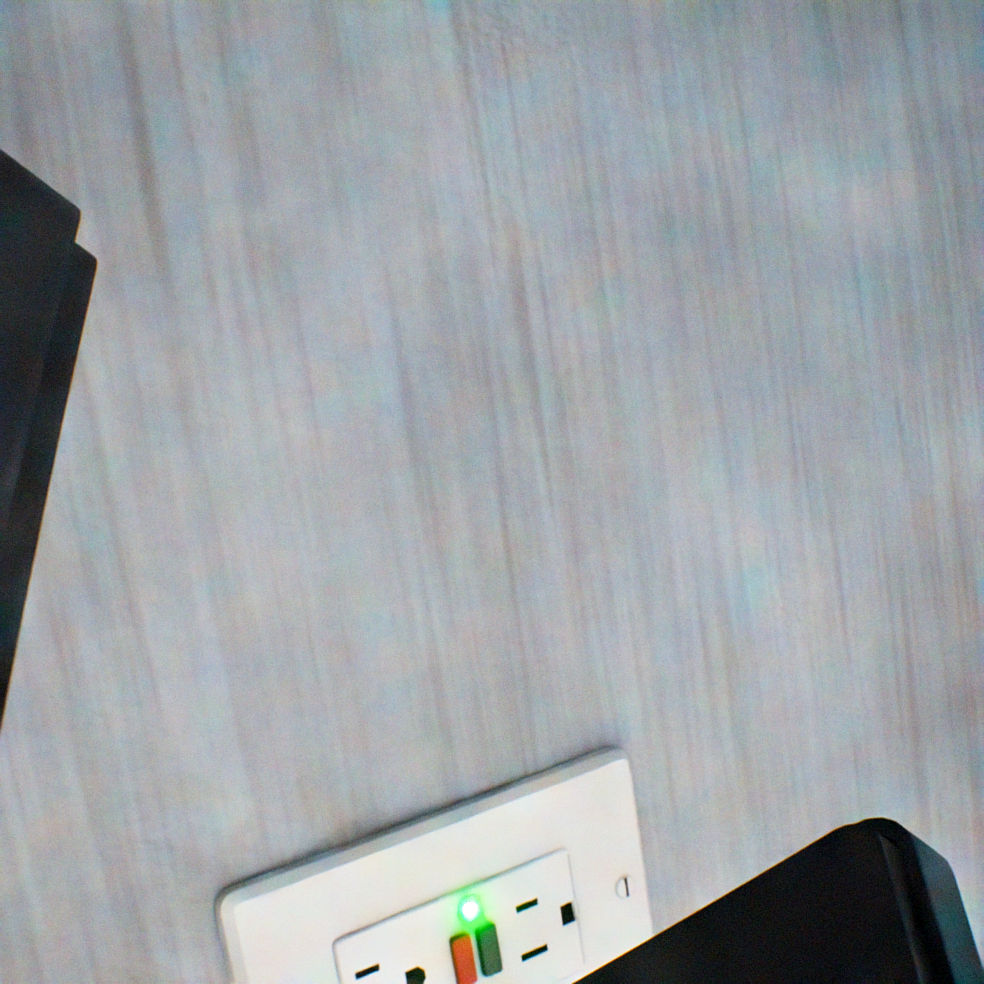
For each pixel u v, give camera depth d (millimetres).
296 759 375
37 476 63
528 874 405
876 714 479
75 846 347
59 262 71
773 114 445
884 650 479
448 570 395
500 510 402
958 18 484
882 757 482
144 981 357
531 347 405
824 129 455
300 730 375
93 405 344
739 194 439
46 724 342
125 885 353
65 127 337
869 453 471
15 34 330
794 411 454
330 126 371
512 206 399
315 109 369
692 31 428
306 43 367
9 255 68
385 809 389
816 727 466
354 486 380
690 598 437
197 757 362
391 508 385
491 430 400
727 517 442
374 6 376
